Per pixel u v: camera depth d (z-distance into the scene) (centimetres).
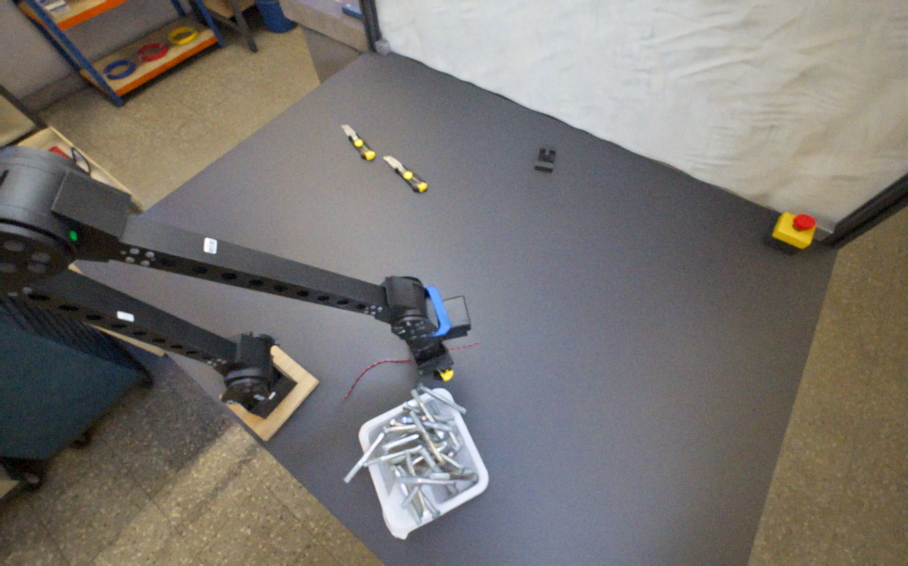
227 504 144.6
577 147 110.1
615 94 99.8
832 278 184.3
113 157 239.3
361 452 72.1
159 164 235.1
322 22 159.0
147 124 253.9
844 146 79.7
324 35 167.5
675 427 72.7
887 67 67.8
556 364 79.3
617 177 104.1
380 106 121.5
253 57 288.7
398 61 133.2
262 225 99.3
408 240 95.7
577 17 92.5
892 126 73.0
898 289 180.5
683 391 75.9
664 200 99.7
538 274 89.9
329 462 71.4
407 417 63.2
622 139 108.4
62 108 264.7
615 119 105.2
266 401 70.2
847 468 144.8
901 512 137.5
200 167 232.9
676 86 89.9
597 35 92.2
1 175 27.4
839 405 155.9
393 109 120.6
